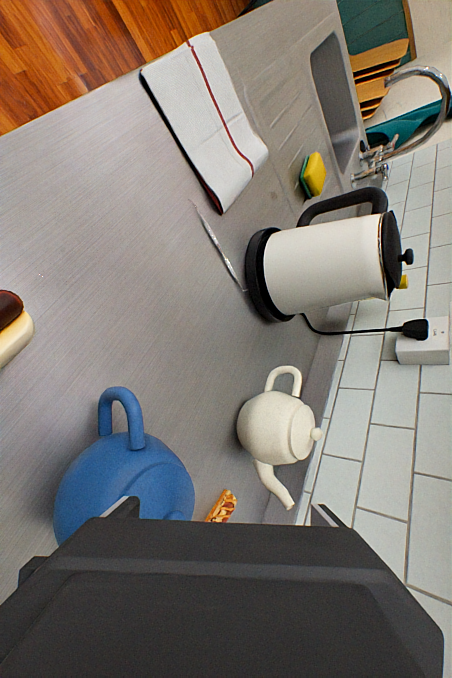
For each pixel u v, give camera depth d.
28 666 0.051
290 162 0.674
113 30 1.320
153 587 0.072
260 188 0.564
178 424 0.391
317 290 0.473
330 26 0.891
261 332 0.550
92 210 0.309
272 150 0.599
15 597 0.077
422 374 0.563
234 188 0.475
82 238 0.300
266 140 0.579
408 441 0.499
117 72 1.329
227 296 0.477
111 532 0.091
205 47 0.443
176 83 0.395
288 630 0.062
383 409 0.557
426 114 1.215
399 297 0.718
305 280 0.471
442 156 1.043
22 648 0.055
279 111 0.641
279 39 0.642
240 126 0.507
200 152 0.429
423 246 0.792
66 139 0.291
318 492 0.519
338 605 0.069
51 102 1.111
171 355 0.385
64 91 1.149
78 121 0.301
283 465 0.580
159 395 0.369
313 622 0.064
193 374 0.414
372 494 0.475
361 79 1.999
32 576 0.078
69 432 0.285
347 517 0.472
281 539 0.091
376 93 1.547
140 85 0.360
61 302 0.283
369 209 1.047
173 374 0.387
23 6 1.038
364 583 0.077
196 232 0.427
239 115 0.505
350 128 1.116
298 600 0.070
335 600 0.071
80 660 0.053
